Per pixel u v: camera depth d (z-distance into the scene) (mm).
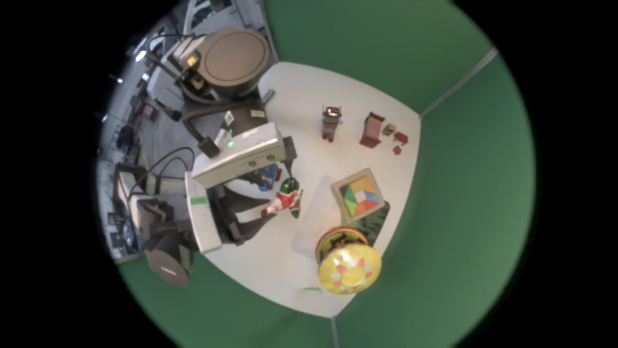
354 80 579
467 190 187
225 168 87
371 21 208
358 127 540
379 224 483
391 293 271
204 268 376
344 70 546
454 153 272
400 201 497
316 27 318
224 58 50
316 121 544
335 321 376
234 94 86
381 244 474
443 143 342
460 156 240
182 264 61
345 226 480
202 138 67
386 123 544
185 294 153
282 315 355
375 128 453
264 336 188
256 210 497
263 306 368
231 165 87
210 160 82
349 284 276
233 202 168
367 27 245
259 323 251
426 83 346
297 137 535
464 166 216
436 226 267
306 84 574
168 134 1434
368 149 527
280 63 605
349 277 279
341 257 304
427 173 411
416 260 274
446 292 97
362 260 296
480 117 135
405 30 173
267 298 435
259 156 91
